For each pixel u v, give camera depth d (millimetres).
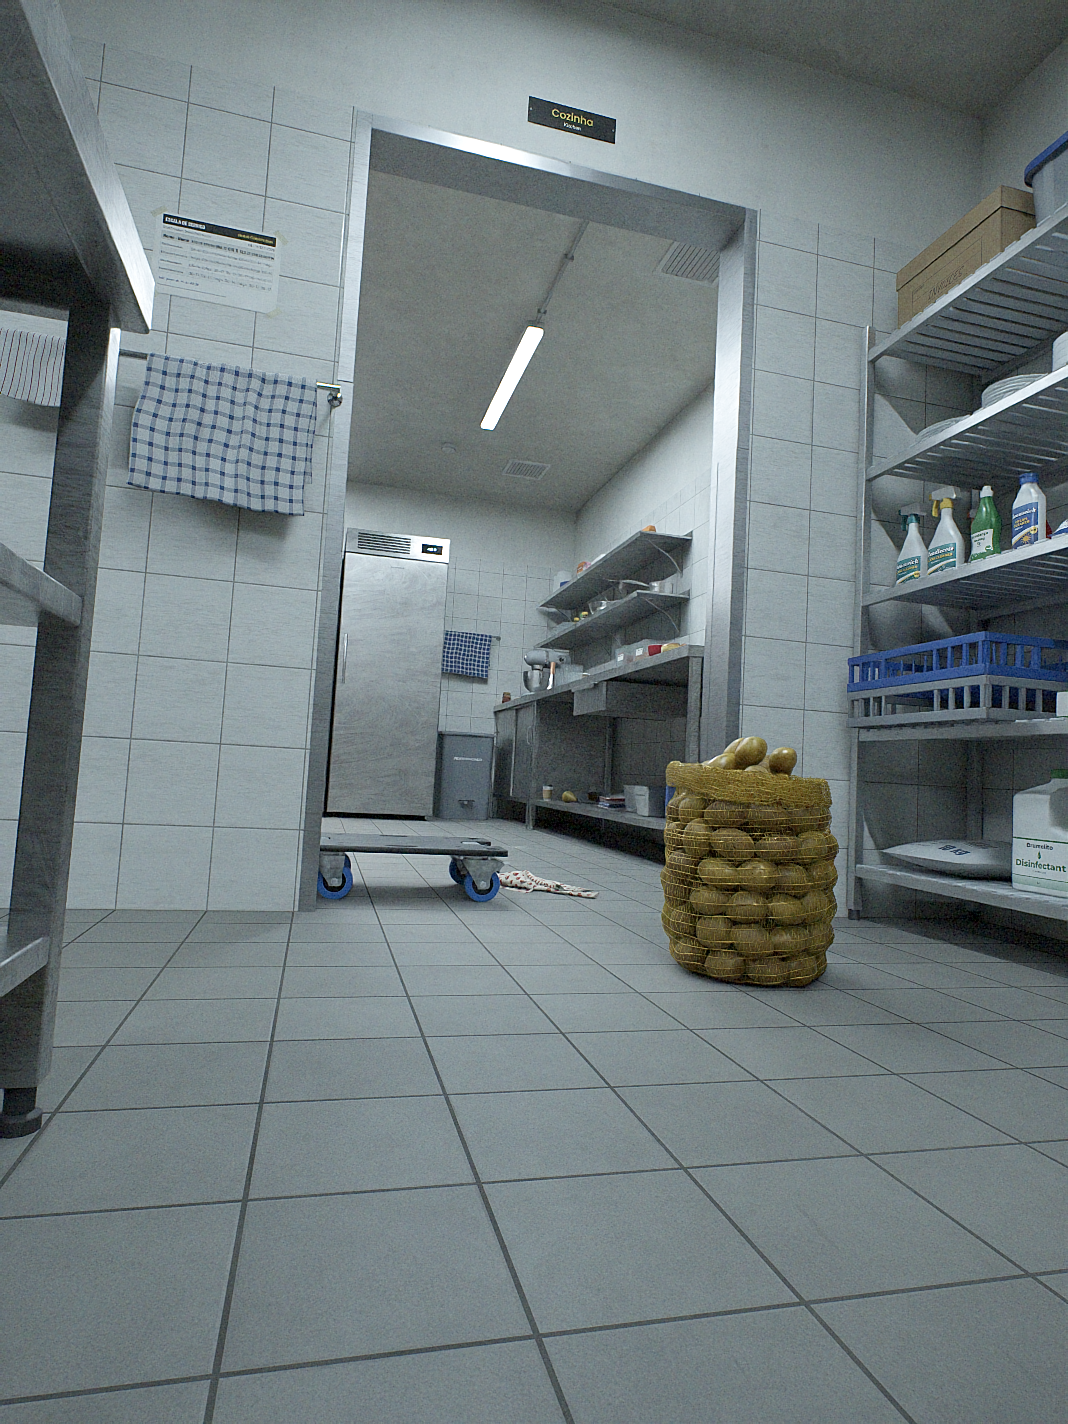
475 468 5982
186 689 1948
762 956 1462
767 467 2385
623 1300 574
